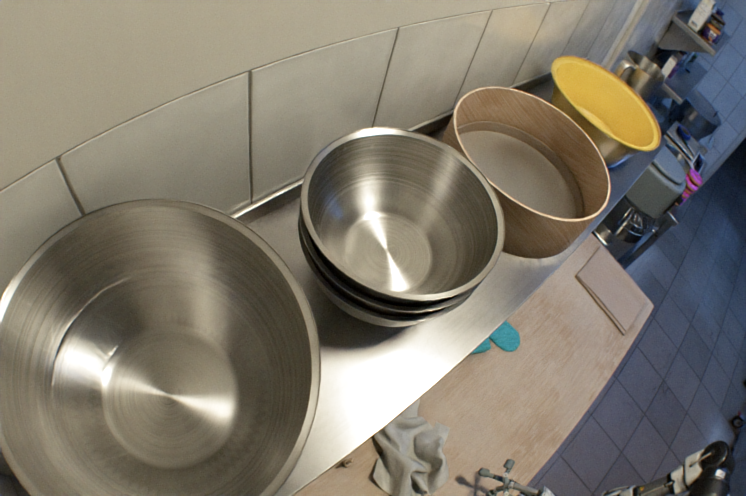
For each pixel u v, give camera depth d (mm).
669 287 2775
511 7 596
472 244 509
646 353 2432
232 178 504
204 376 420
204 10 305
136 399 392
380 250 538
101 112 310
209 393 412
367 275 517
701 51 1419
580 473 1966
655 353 2444
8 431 246
